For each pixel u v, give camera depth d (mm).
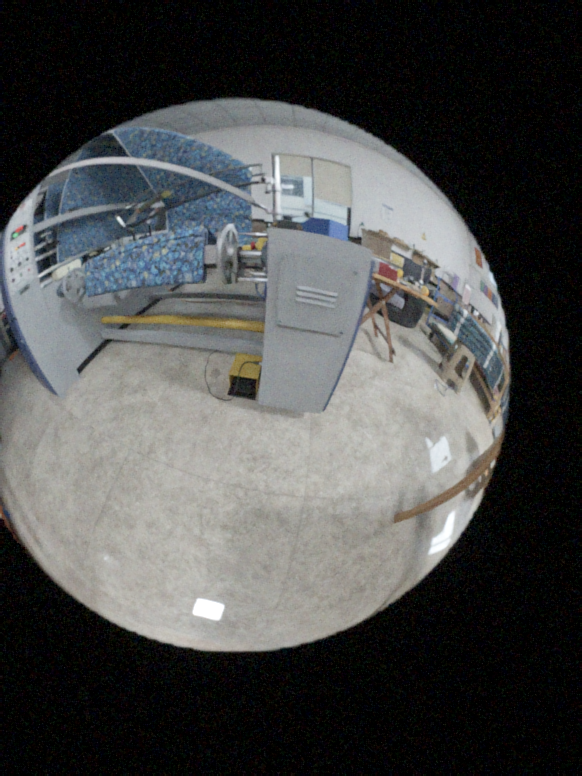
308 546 443
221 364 1190
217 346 1113
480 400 671
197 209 1064
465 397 787
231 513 575
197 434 837
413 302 1412
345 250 360
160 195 863
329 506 555
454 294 1874
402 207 1412
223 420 894
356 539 412
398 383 1018
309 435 813
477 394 751
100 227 1012
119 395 1007
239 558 433
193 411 933
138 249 562
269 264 457
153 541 457
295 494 617
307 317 517
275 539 485
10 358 1629
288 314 529
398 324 1774
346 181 1668
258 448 782
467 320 570
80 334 1093
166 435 828
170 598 262
